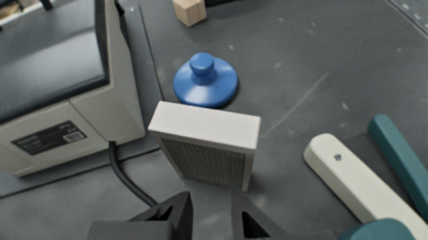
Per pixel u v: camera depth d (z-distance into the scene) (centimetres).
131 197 20.7
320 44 28.3
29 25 17.9
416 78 24.5
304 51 27.9
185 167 18.2
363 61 26.4
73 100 16.4
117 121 19.9
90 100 16.9
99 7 19.3
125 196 20.8
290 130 22.7
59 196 21.2
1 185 21.6
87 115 18.1
